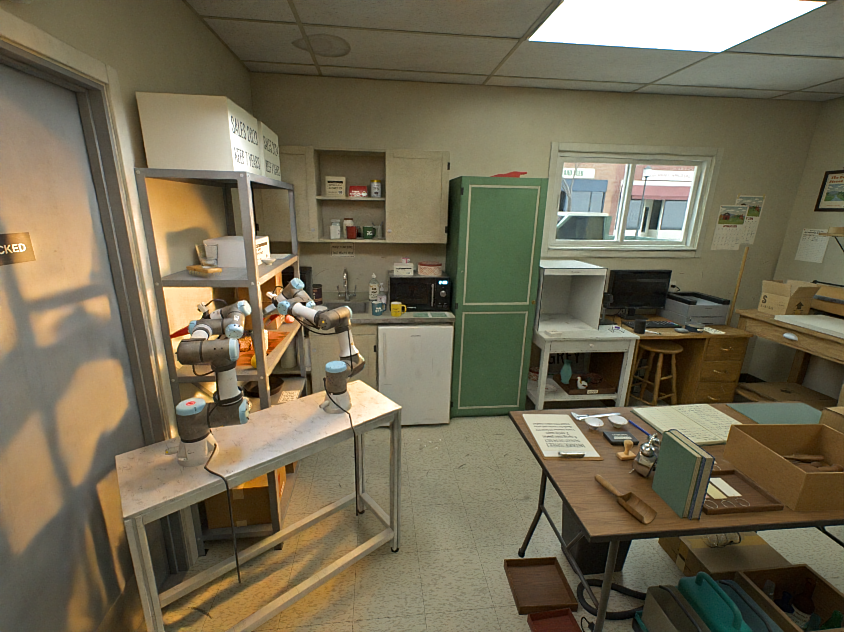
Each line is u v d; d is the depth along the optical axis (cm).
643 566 188.2
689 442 118.2
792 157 337.7
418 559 189.1
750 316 311.7
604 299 317.8
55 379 116.8
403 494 231.4
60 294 118.9
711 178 333.5
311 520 193.5
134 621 153.5
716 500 123.7
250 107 278.5
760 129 328.0
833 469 135.6
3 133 101.8
